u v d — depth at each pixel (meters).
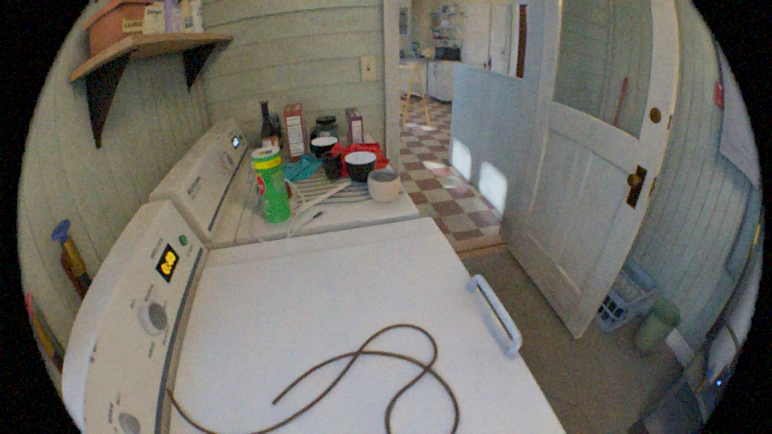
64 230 0.268
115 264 0.364
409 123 4.772
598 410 1.038
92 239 0.420
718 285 0.880
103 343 0.252
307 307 0.480
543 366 1.303
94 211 0.435
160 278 0.436
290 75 1.179
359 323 0.454
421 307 0.480
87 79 0.353
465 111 2.782
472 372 0.377
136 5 0.328
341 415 0.329
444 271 0.549
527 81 1.604
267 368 0.381
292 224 0.713
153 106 0.711
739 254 0.714
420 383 0.368
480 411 0.328
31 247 0.200
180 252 0.526
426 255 0.588
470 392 0.352
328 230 0.730
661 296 1.332
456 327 0.444
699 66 0.767
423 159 3.472
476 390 0.354
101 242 0.453
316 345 0.419
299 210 0.755
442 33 6.180
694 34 0.677
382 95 1.327
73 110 0.327
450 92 5.921
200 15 0.852
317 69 1.195
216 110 1.165
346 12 1.088
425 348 0.415
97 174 0.449
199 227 0.640
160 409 0.297
